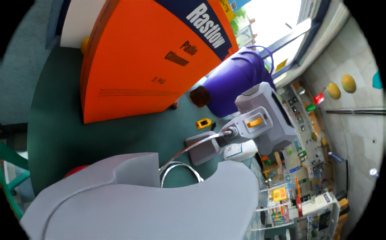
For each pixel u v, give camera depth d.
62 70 0.119
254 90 0.232
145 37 0.078
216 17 0.084
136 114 0.225
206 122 0.434
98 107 0.128
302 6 0.251
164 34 0.085
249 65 0.379
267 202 2.665
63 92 0.116
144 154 0.091
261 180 3.048
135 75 0.120
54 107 0.098
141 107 0.209
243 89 0.430
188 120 0.371
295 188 2.875
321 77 1.547
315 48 0.776
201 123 0.400
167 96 0.226
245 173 0.054
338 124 1.396
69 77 0.131
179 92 0.237
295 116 2.930
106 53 0.070
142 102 0.193
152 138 0.233
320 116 2.307
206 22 0.088
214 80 0.504
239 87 0.433
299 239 1.036
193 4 0.061
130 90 0.141
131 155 0.078
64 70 0.123
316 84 1.951
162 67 0.133
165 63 0.129
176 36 0.094
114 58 0.080
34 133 0.060
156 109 0.260
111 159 0.060
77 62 0.151
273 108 0.203
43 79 0.082
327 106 1.774
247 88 0.420
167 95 0.221
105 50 0.066
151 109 0.244
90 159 0.122
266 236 1.443
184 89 0.235
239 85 0.430
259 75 0.377
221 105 0.521
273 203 1.084
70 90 0.129
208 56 0.156
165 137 0.262
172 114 0.325
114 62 0.084
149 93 0.178
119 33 0.060
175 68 0.149
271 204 1.092
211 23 0.091
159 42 0.092
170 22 0.074
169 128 0.287
